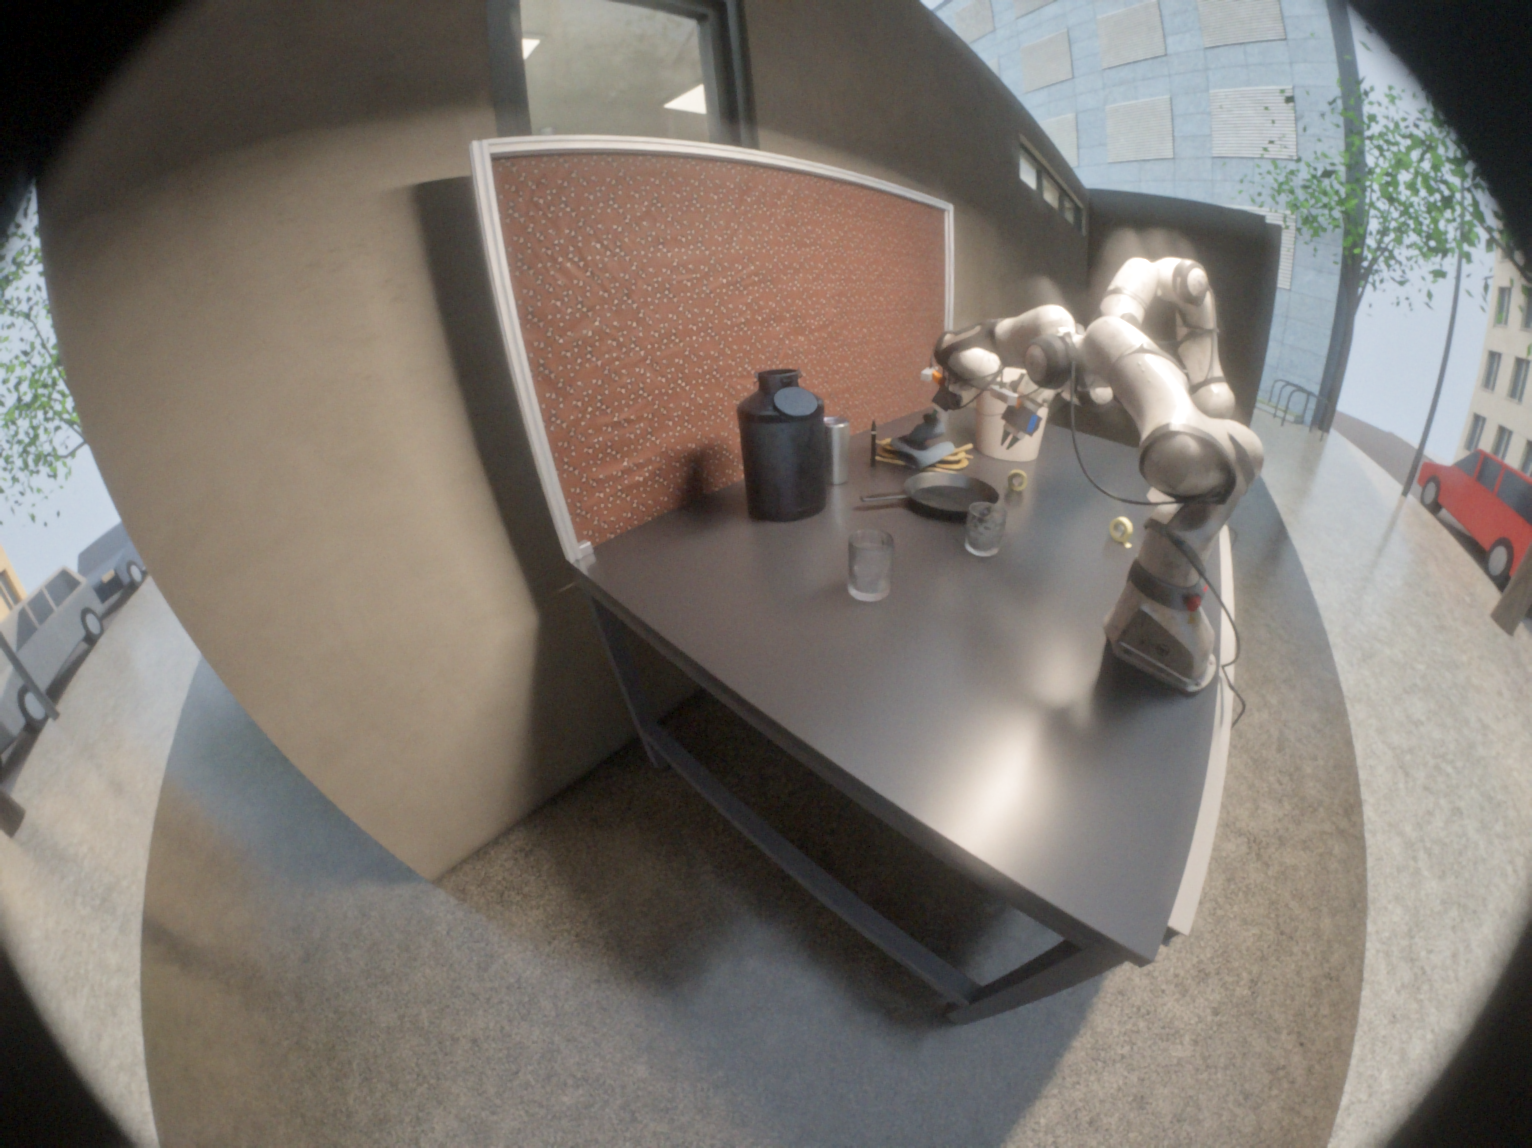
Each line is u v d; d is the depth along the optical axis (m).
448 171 0.586
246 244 0.382
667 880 1.172
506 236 0.661
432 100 0.476
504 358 0.864
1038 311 0.718
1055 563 0.868
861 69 1.104
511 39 0.509
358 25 0.270
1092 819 0.437
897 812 0.507
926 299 1.634
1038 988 0.469
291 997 0.693
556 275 0.764
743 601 0.855
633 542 1.083
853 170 1.317
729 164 0.876
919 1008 0.824
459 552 0.953
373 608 0.833
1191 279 0.643
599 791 1.429
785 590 0.871
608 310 0.874
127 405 0.316
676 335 1.012
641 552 1.040
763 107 0.970
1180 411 0.451
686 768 1.232
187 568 0.494
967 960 0.901
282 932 0.861
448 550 0.931
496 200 0.612
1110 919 0.339
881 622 0.772
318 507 0.682
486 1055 0.723
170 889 0.808
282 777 1.404
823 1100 0.671
